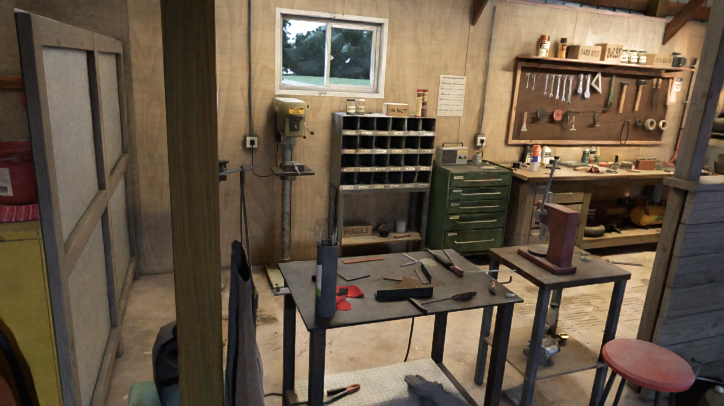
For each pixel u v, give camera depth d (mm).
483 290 2050
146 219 3861
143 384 1681
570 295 4056
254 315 985
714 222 2541
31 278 1760
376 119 4297
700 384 2873
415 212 4720
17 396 1852
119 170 3114
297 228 4333
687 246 2495
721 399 2459
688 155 2474
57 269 1614
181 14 834
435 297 1959
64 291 1661
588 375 2956
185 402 1029
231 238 4145
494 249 2614
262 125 3985
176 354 1692
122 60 3468
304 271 2134
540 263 2398
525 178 4357
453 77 4475
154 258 3963
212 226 950
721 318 2771
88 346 2186
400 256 2375
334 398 2236
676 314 2612
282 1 3787
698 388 2877
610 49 4791
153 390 1654
